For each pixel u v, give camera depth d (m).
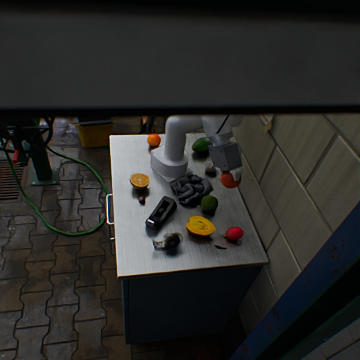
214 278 1.165
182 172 1.339
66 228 2.129
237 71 0.163
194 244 1.123
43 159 2.254
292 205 0.950
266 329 0.836
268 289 1.136
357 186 0.693
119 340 1.670
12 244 2.008
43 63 0.145
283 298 0.739
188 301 1.289
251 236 1.170
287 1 0.155
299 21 0.152
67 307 1.765
